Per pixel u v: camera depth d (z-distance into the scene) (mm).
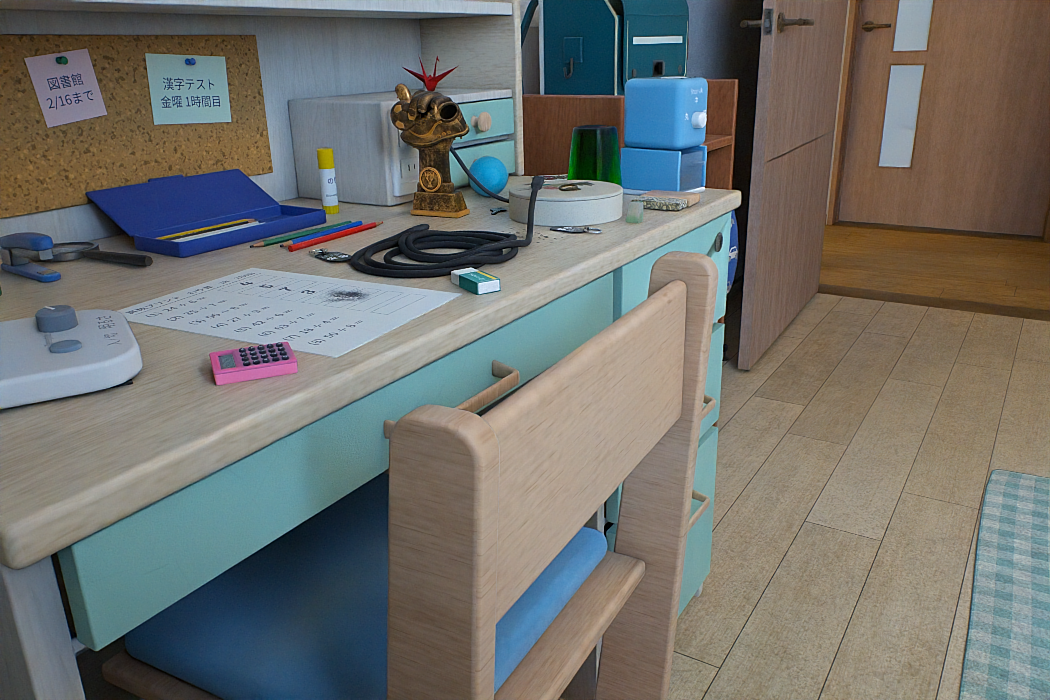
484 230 1049
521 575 552
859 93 4333
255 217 1118
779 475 1945
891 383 2444
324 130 1235
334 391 591
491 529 467
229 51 1156
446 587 479
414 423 452
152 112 1074
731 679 1331
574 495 611
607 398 640
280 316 726
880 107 4301
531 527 554
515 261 896
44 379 551
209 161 1157
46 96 961
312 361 623
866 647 1395
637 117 1223
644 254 1016
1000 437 2105
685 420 824
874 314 3049
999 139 4073
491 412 505
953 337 2800
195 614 771
